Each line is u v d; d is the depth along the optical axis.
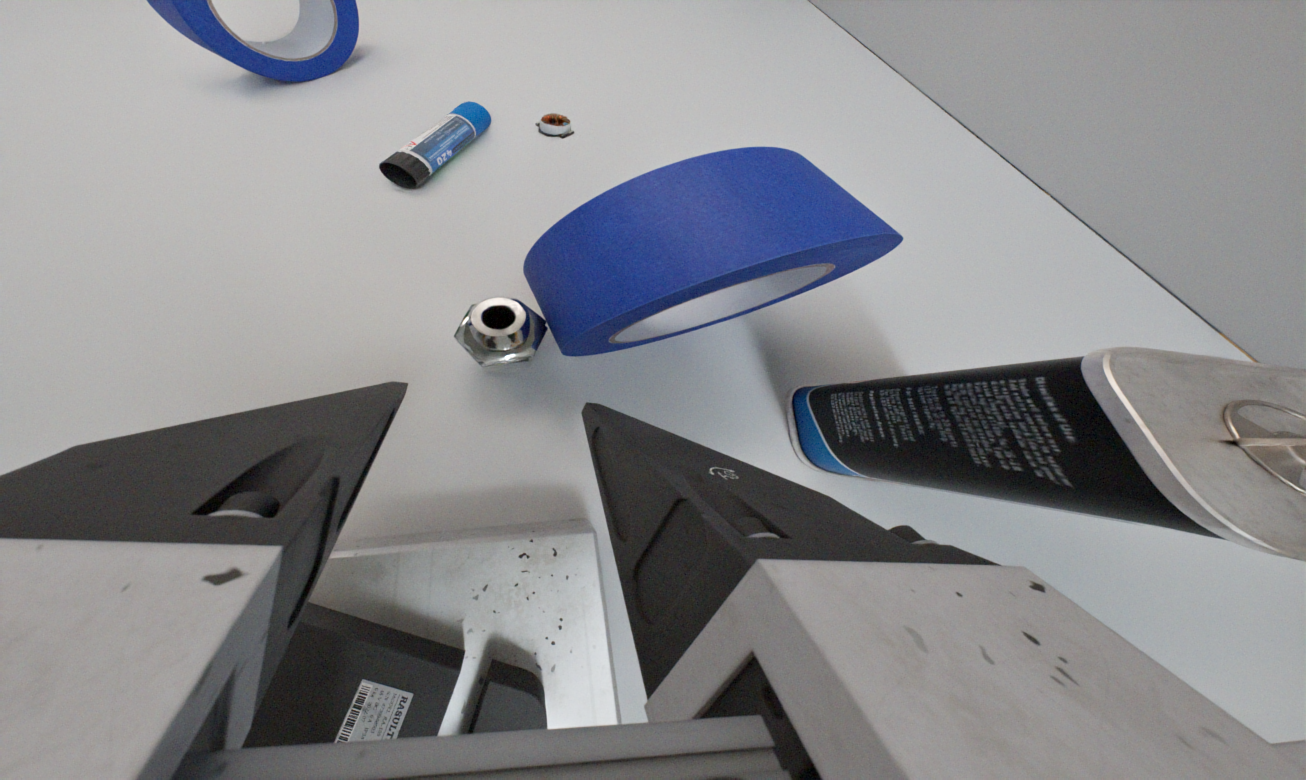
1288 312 0.195
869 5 0.413
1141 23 0.237
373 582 0.113
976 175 0.288
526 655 0.106
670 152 0.277
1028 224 0.259
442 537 0.125
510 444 0.153
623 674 0.116
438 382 0.165
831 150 0.294
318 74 0.297
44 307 0.172
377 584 0.113
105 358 0.161
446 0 0.408
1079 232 0.258
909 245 0.238
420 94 0.297
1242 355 0.206
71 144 0.235
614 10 0.427
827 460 0.144
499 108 0.294
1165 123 0.230
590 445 0.094
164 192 0.218
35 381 0.153
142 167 0.228
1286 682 0.127
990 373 0.100
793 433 0.160
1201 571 0.144
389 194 0.230
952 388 0.106
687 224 0.089
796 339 0.191
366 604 0.110
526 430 0.156
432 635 0.107
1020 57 0.293
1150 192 0.236
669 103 0.317
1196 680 0.126
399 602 0.111
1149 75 0.235
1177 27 0.224
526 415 0.160
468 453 0.149
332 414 0.068
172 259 0.192
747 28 0.424
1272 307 0.199
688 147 0.282
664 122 0.299
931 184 0.277
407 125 0.272
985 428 0.096
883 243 0.100
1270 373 0.083
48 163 0.224
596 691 0.103
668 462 0.070
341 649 0.098
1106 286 0.229
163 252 0.194
